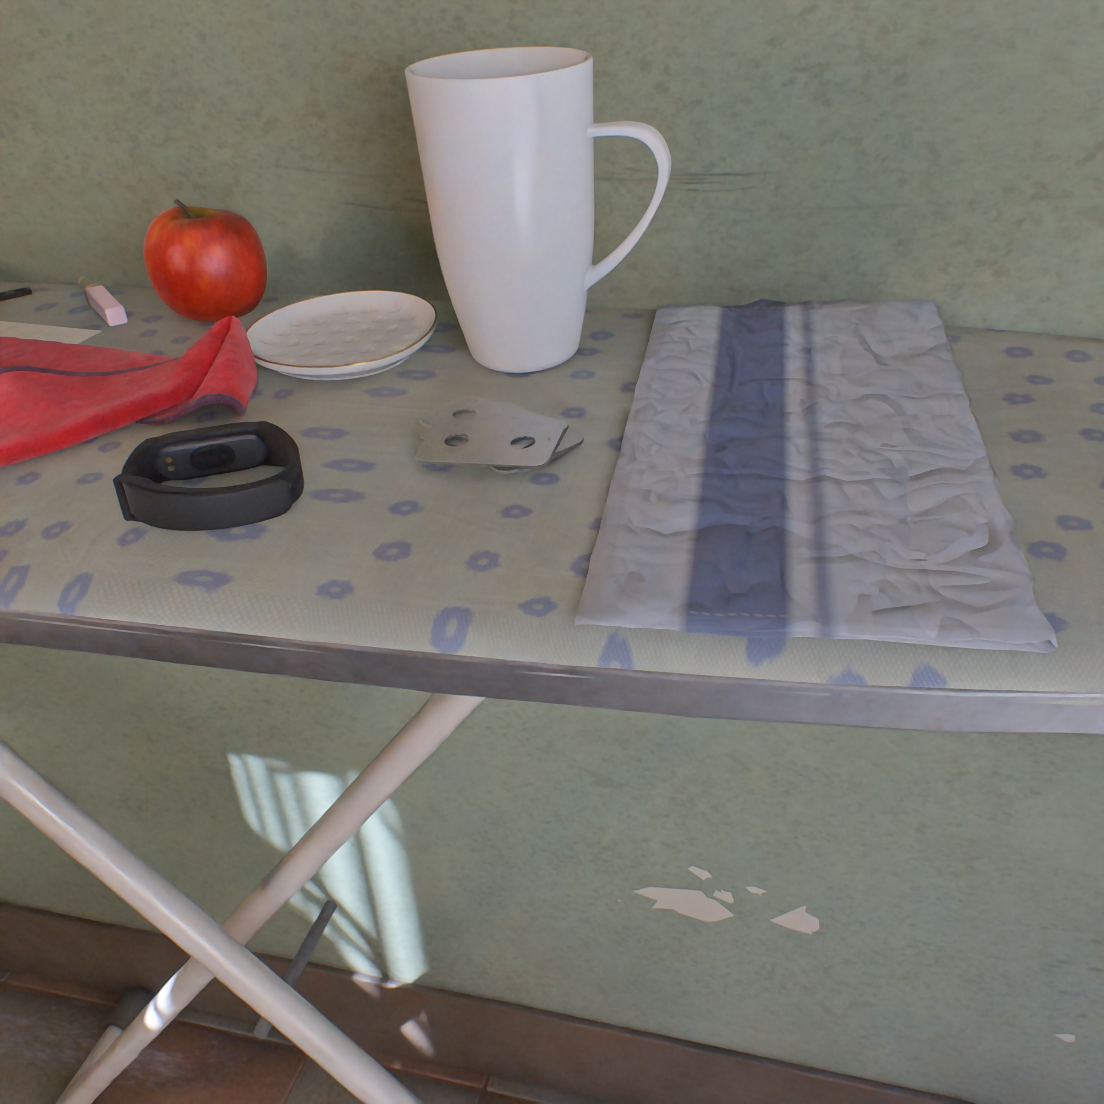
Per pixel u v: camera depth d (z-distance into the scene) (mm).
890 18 564
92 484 472
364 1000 1154
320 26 643
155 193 730
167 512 426
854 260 631
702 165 626
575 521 420
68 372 552
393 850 1027
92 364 580
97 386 547
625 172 639
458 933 1067
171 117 699
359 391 540
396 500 443
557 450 461
